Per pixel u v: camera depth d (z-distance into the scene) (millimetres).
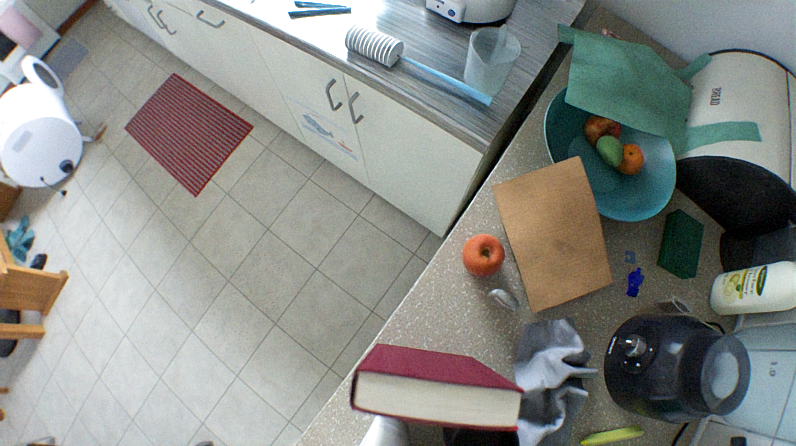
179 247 1407
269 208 1470
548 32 658
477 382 259
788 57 452
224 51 1039
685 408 300
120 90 1709
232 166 1534
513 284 494
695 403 287
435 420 245
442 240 1433
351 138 1008
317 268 1392
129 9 1403
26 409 1089
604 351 461
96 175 1523
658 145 509
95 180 1513
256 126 1602
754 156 394
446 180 833
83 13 1992
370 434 364
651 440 411
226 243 1418
